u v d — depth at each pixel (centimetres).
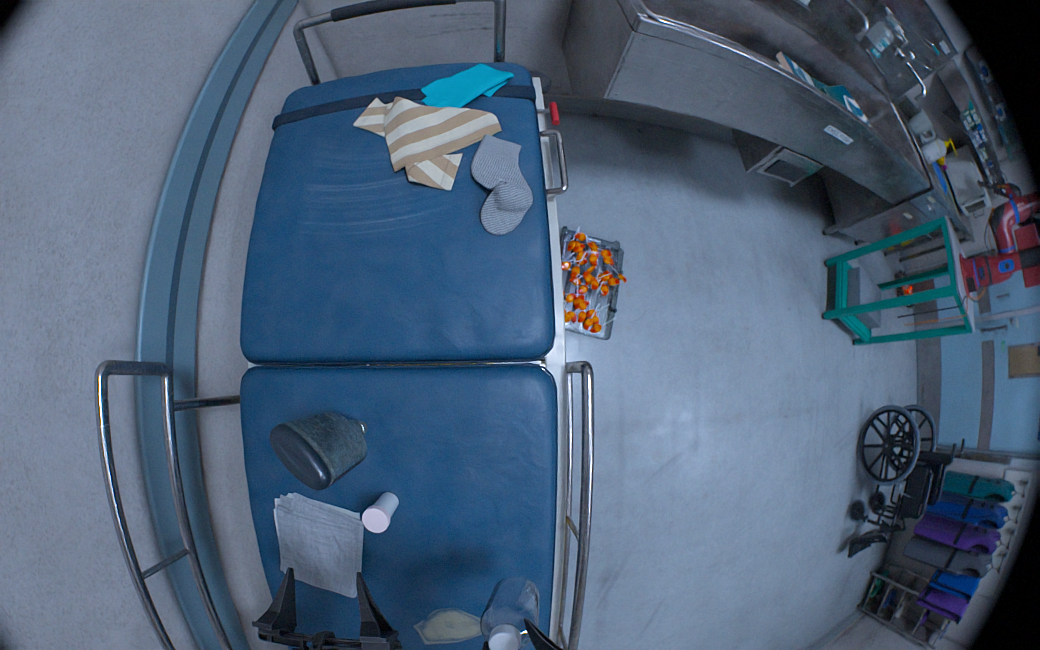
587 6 63.9
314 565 45.8
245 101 55.9
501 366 51.6
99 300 29.3
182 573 36.6
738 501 122.0
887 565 101.7
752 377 126.8
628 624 117.4
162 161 38.2
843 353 127.4
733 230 132.4
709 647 114.1
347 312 50.5
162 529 35.6
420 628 46.1
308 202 52.1
